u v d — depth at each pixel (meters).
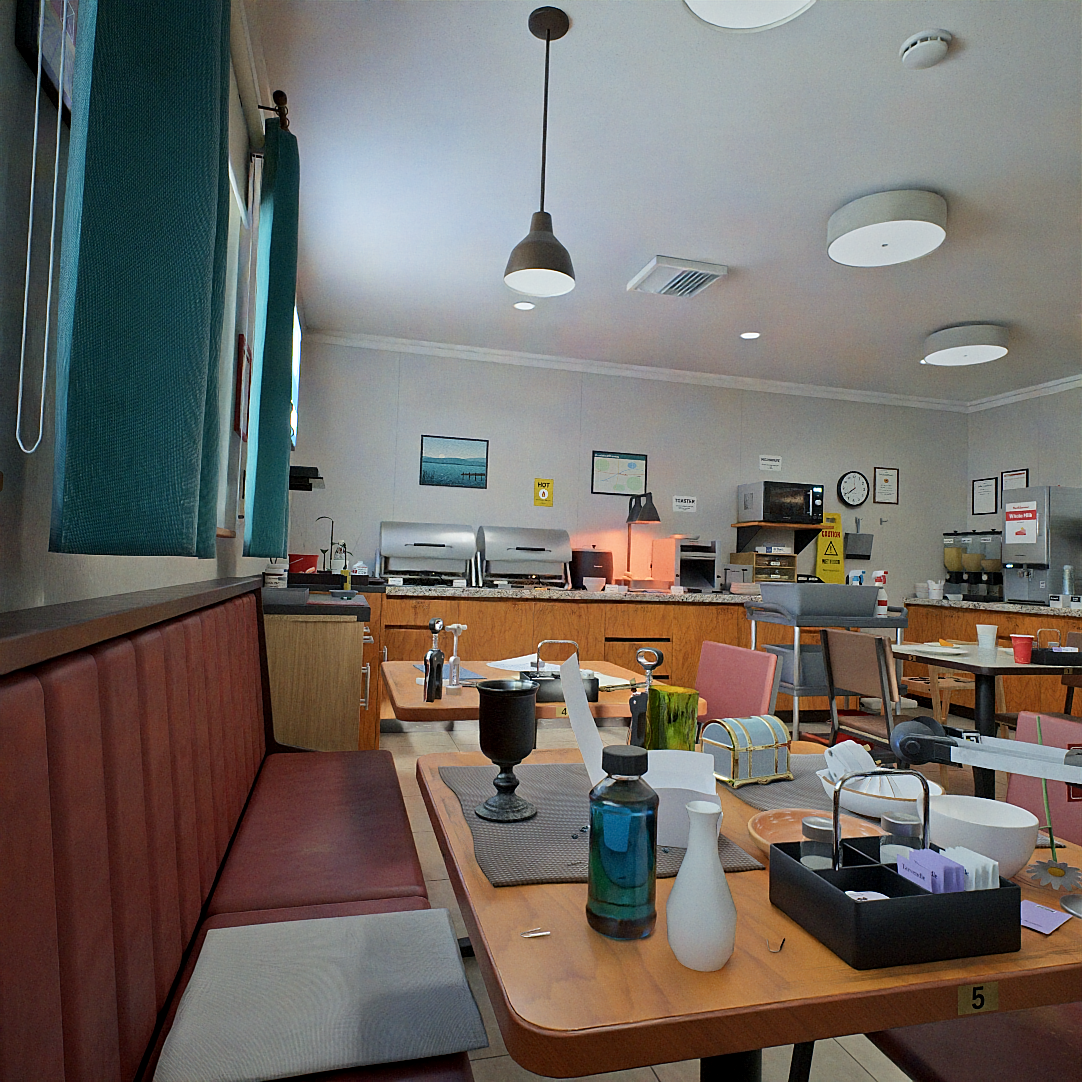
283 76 2.448
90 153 0.804
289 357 2.311
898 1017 0.580
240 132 2.117
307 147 2.860
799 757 1.281
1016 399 6.133
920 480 6.457
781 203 3.162
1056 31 2.144
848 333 4.817
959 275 3.852
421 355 5.325
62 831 0.711
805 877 0.668
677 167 2.907
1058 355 5.149
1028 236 3.400
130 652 0.957
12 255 0.791
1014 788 1.297
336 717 2.464
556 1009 0.535
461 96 2.515
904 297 4.173
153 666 1.062
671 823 0.844
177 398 0.852
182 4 0.871
